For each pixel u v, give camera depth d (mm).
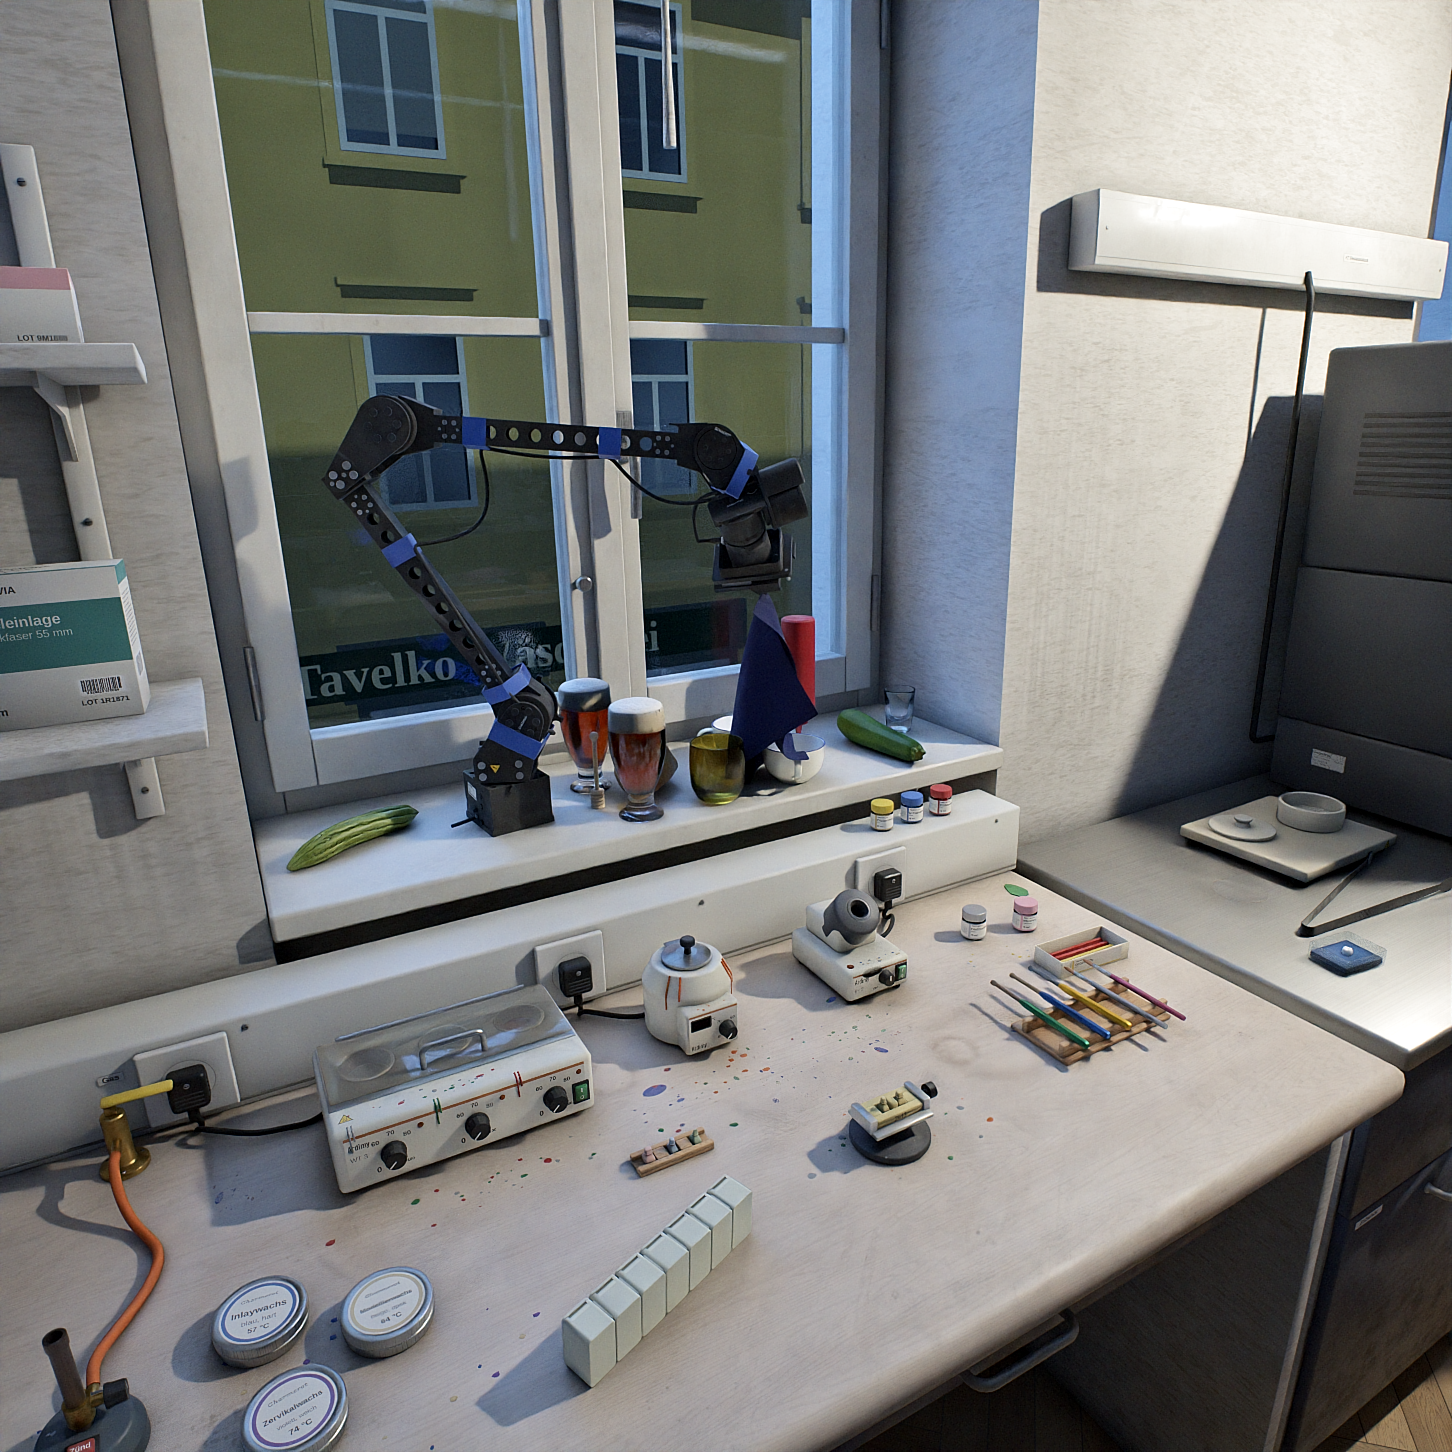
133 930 1015
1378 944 1290
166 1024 967
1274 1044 1058
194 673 983
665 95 1079
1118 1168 889
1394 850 1569
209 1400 688
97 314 870
